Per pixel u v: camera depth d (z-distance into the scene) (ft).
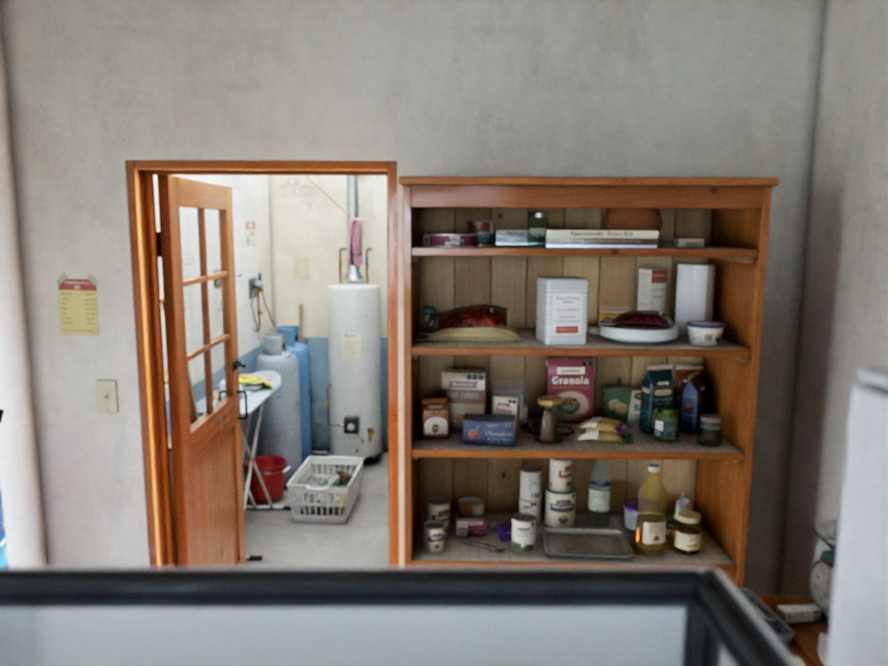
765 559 8.393
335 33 7.606
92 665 2.651
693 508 8.214
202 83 7.707
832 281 7.276
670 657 2.667
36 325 8.136
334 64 7.653
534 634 2.648
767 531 8.342
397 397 8.184
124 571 2.576
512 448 6.911
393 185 7.831
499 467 8.183
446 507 7.515
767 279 7.908
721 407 7.412
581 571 2.592
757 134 7.681
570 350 6.686
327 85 7.687
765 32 7.526
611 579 2.534
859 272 6.790
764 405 8.120
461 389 7.388
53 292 8.076
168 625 2.630
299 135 7.770
